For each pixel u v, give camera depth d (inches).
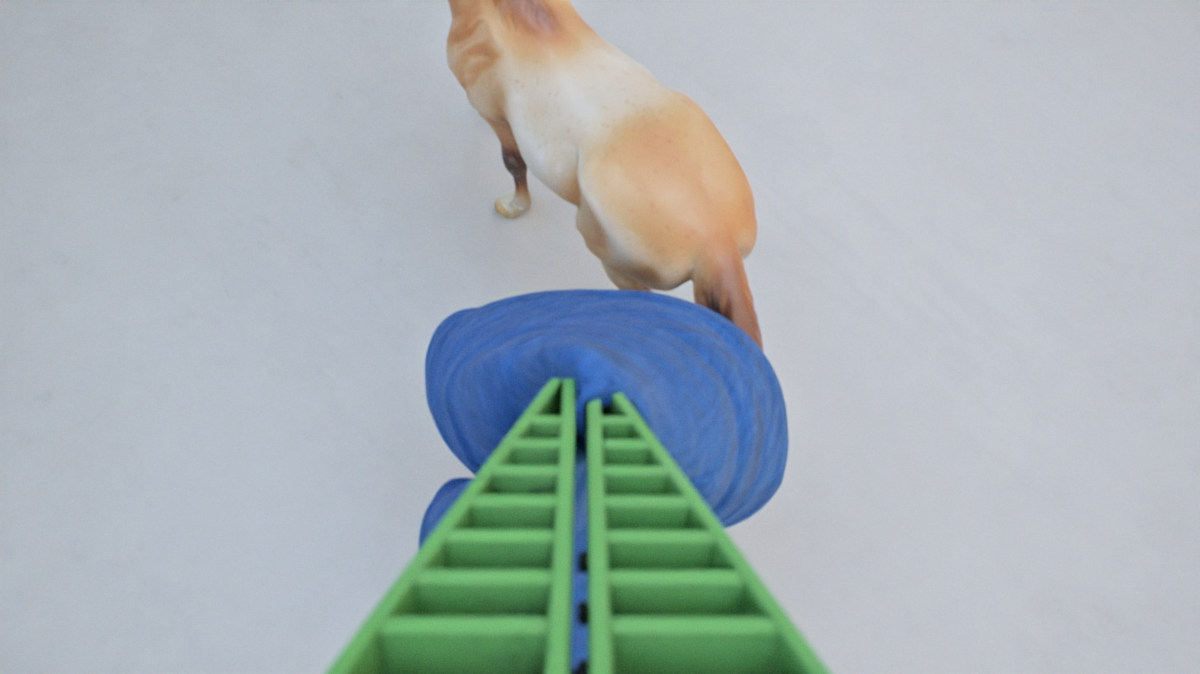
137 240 14.75
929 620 13.25
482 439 8.91
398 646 3.40
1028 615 13.36
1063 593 13.50
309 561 13.07
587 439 5.41
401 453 13.72
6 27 16.10
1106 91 16.93
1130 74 17.11
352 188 15.31
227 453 13.57
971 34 17.25
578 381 5.69
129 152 15.33
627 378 6.04
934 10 17.41
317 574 13.01
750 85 16.54
